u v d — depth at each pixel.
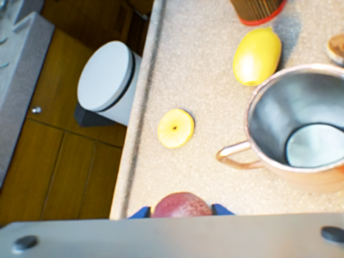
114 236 0.069
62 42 1.223
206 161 0.377
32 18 1.107
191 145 0.402
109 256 0.058
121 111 1.082
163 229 0.071
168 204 0.130
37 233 0.074
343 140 0.272
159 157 0.435
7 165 0.987
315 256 0.053
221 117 0.385
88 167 1.317
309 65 0.191
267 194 0.310
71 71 1.258
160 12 0.547
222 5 0.460
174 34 0.517
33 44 1.092
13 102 1.015
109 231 0.072
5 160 0.982
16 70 1.030
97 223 0.079
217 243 0.061
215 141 0.378
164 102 0.471
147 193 0.426
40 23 1.122
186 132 0.405
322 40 0.329
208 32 0.460
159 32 0.540
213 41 0.445
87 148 1.317
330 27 0.328
